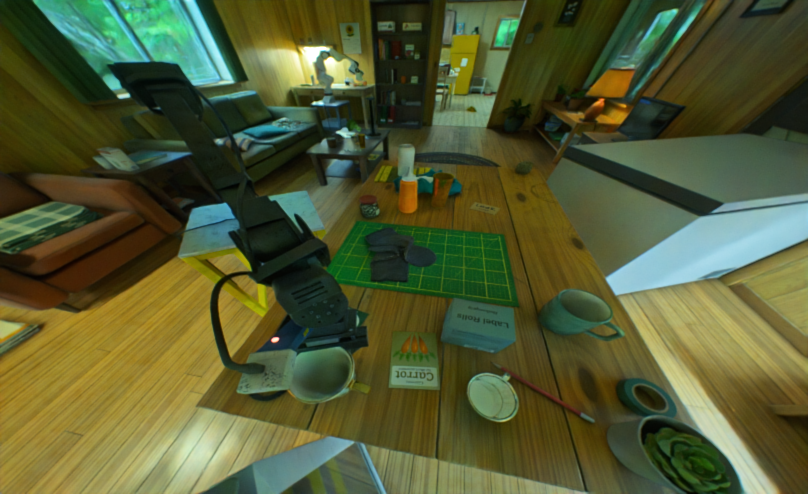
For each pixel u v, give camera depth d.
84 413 0.907
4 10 1.295
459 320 0.385
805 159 0.907
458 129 4.168
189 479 0.766
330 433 0.342
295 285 0.218
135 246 1.404
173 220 1.566
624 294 1.342
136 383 0.988
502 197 0.890
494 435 0.339
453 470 0.780
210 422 0.884
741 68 1.524
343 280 0.566
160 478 0.768
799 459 0.799
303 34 3.549
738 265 1.275
